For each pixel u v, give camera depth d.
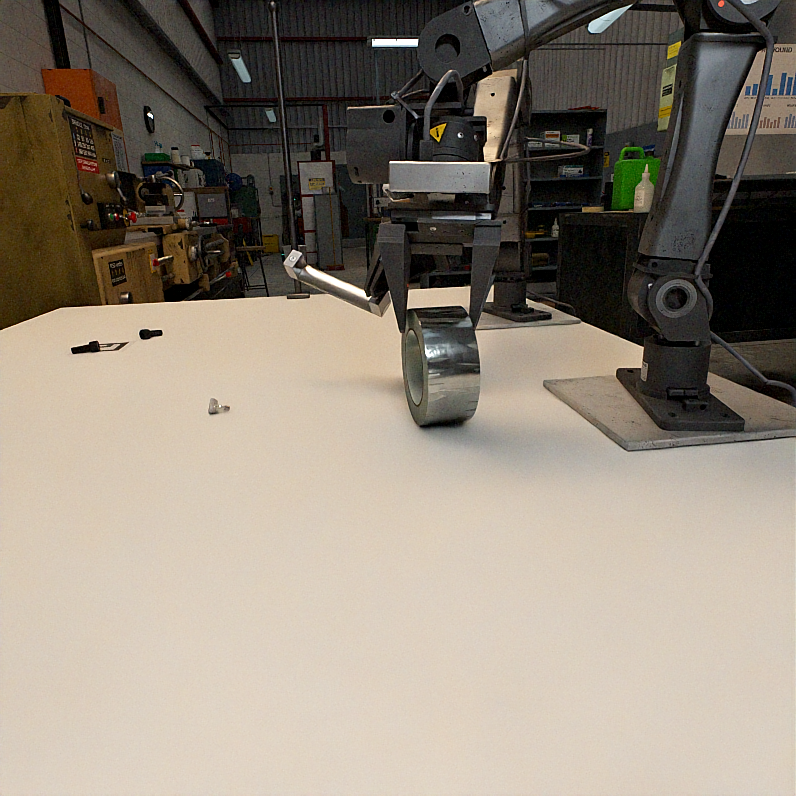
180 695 0.277
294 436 0.591
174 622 0.326
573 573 0.357
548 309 1.197
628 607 0.325
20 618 0.334
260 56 14.013
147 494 0.479
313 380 0.785
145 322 1.266
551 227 6.127
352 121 0.585
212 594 0.349
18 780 0.237
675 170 0.546
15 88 3.876
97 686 0.284
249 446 0.570
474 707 0.264
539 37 0.539
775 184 2.240
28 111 1.498
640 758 0.237
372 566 0.371
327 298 1.518
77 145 1.844
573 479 0.478
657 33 6.862
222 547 0.398
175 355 0.955
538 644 0.300
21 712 0.270
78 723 0.263
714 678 0.275
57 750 0.250
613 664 0.286
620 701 0.264
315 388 0.749
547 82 10.051
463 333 0.553
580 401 0.638
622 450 0.530
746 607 0.322
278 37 1.367
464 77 0.560
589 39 8.509
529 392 0.702
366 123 0.583
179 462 0.539
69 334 1.163
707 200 0.545
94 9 5.523
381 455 0.538
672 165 0.553
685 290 0.561
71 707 0.272
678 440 0.529
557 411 0.635
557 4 0.517
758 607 0.321
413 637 0.308
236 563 0.379
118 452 0.567
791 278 2.532
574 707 0.262
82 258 1.626
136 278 2.084
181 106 9.161
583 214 2.791
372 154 0.583
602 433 0.570
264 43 13.945
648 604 0.327
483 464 0.511
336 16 13.991
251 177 14.664
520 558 0.374
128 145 6.258
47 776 0.239
